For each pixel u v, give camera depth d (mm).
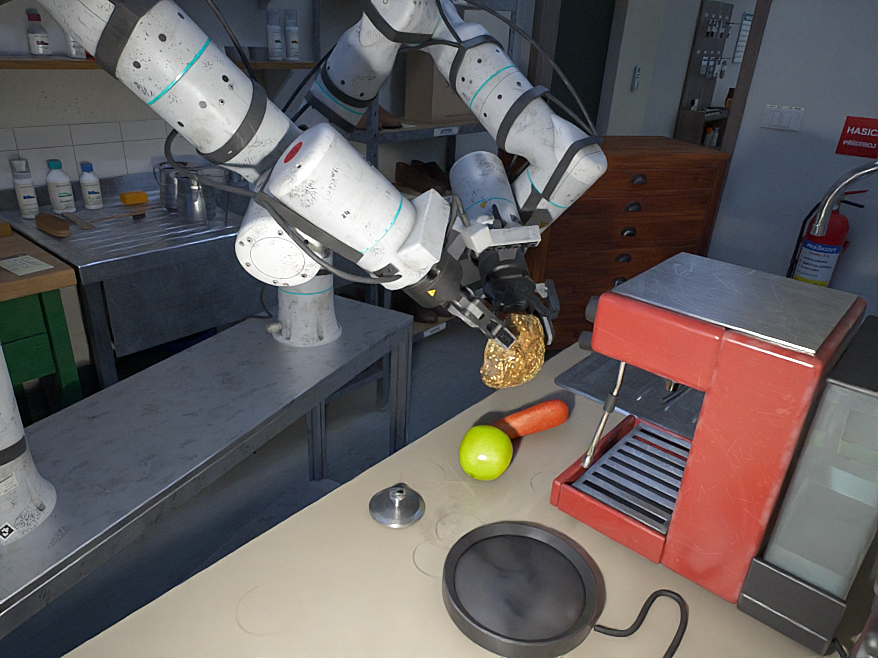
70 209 1868
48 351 1513
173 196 1908
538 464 849
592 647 598
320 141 649
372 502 755
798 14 2586
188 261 1687
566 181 1021
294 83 2445
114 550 907
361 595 639
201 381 1253
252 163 771
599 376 1089
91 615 1648
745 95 2784
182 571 1791
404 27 1037
